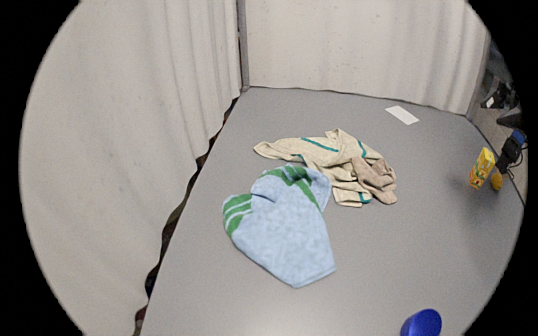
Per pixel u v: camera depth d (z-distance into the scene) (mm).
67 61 136
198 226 409
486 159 390
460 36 536
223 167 527
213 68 531
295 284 320
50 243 130
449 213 404
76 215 181
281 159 545
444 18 523
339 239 386
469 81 653
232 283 329
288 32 697
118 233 257
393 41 651
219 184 488
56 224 137
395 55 690
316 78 798
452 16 503
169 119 389
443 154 558
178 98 401
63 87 140
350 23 642
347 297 305
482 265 288
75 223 176
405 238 374
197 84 479
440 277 299
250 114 700
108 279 208
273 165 530
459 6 451
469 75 633
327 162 511
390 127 652
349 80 795
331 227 406
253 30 711
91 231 206
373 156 510
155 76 318
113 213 242
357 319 274
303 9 638
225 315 287
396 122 676
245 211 418
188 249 372
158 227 383
